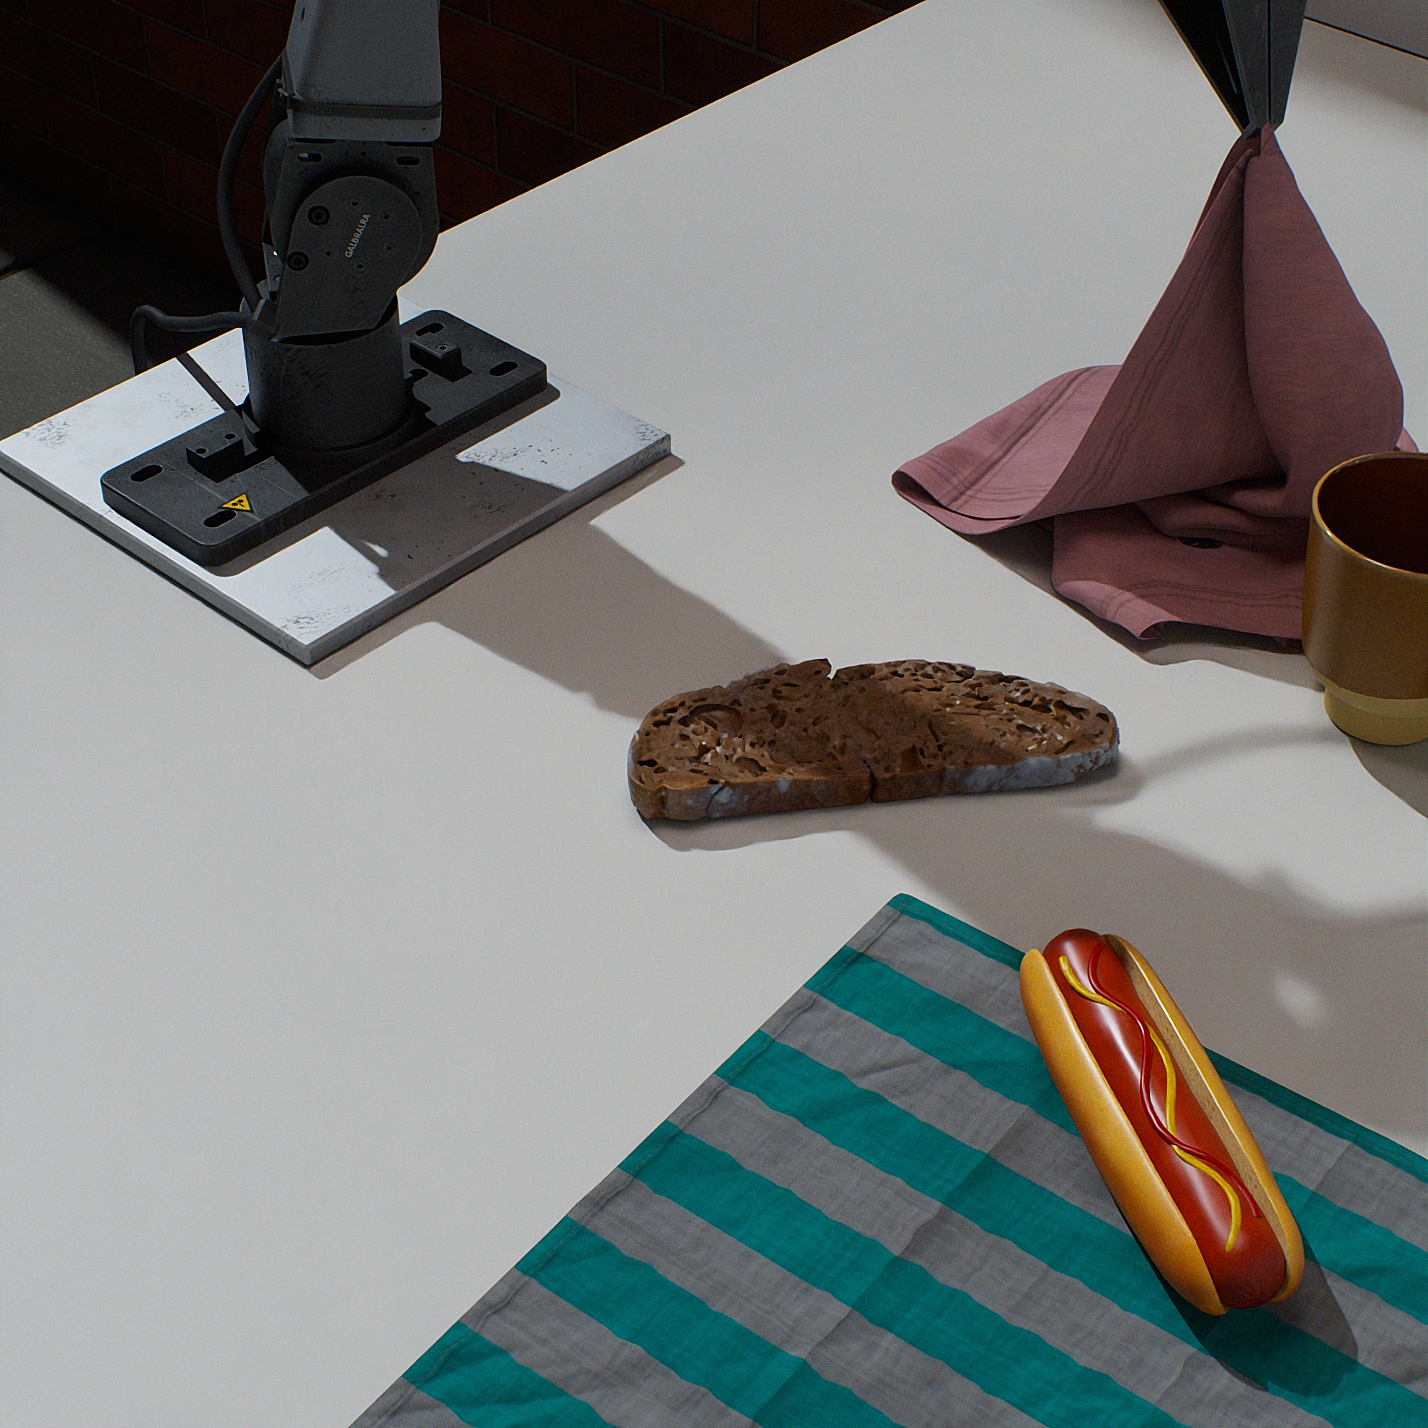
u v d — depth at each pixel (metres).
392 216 0.978
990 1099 0.806
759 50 2.156
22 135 3.022
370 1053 0.820
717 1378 0.723
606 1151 0.789
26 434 1.079
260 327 0.994
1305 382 0.971
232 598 0.991
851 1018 0.833
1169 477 1.005
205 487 1.032
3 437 2.644
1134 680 0.973
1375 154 1.313
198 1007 0.835
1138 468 0.998
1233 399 1.000
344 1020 0.831
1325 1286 0.750
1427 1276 0.754
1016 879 0.887
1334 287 0.961
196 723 0.948
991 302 1.193
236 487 1.032
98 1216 0.767
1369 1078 0.816
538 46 2.339
